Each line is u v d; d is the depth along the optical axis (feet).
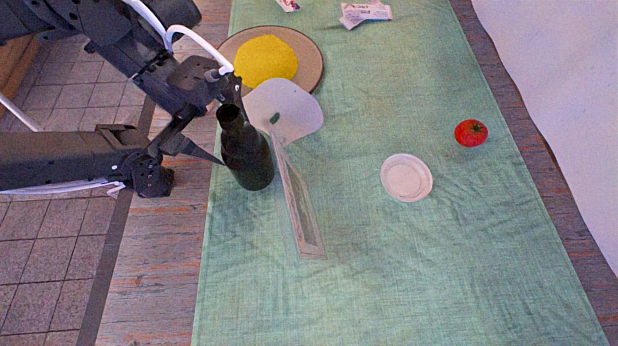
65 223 4.139
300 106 1.723
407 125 1.750
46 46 5.859
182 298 1.277
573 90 1.520
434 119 1.776
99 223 4.148
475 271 1.353
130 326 1.222
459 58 2.038
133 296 1.277
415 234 1.431
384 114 1.786
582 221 1.483
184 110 0.990
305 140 1.684
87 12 0.687
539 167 1.631
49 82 5.402
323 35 2.126
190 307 1.261
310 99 1.689
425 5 2.324
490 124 1.766
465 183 1.571
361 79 1.923
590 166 1.459
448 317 1.259
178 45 2.049
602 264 1.382
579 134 1.520
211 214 1.460
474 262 1.372
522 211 1.500
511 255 1.392
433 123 1.761
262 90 1.681
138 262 1.346
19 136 0.888
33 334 3.487
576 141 1.537
